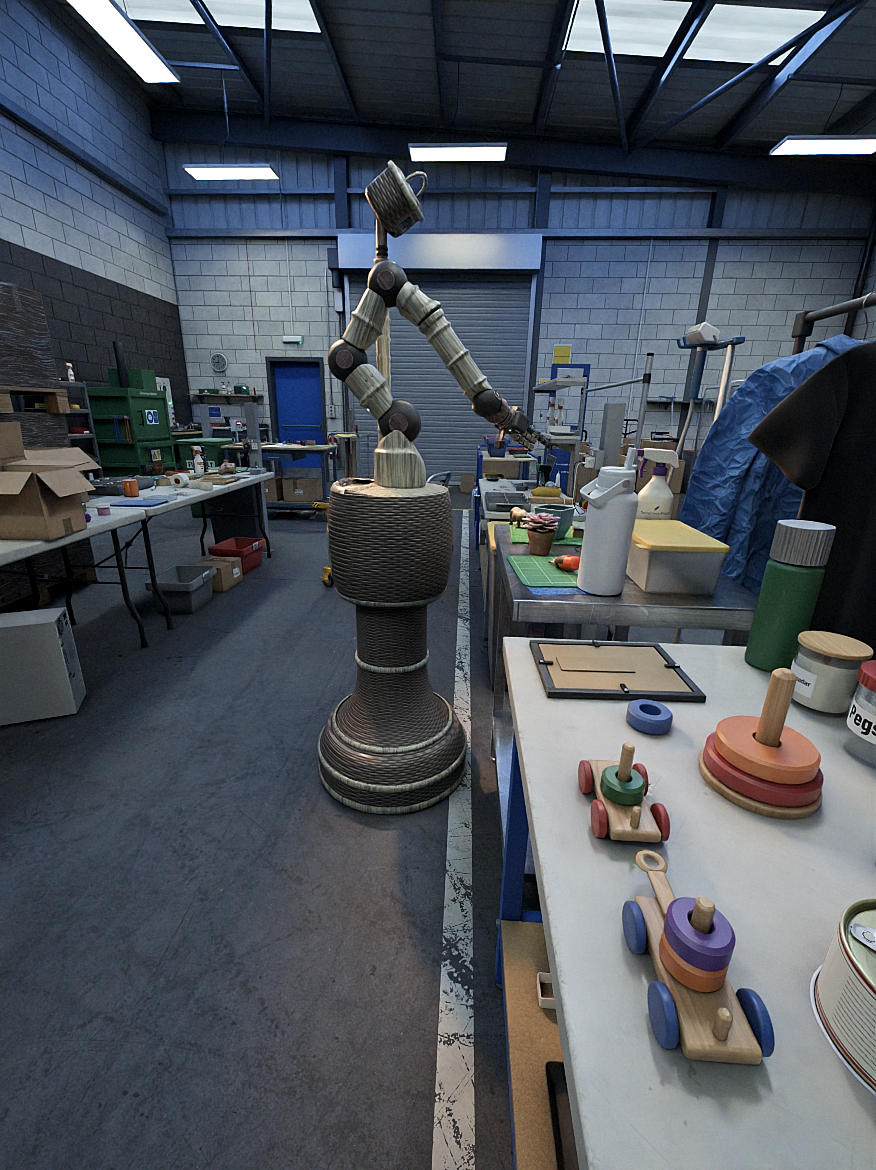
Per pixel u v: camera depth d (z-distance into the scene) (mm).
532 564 1197
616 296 8241
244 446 4295
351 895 1367
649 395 8689
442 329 1387
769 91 6200
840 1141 286
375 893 1374
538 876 465
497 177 7985
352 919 1302
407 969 1187
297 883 1398
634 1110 298
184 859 1466
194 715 2158
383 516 1413
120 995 1124
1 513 1946
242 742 1988
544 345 8538
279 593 3622
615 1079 312
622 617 972
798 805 514
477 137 7598
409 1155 890
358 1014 1097
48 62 5901
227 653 2713
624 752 496
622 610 967
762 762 518
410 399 8894
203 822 1599
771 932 403
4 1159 876
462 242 7785
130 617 3157
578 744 629
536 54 6122
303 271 8399
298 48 6427
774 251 7912
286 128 7705
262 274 8451
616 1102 301
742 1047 308
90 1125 919
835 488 981
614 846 481
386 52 6327
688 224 8046
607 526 949
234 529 4767
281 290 8511
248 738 2013
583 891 435
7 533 1972
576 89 6692
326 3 5637
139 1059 1014
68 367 5977
